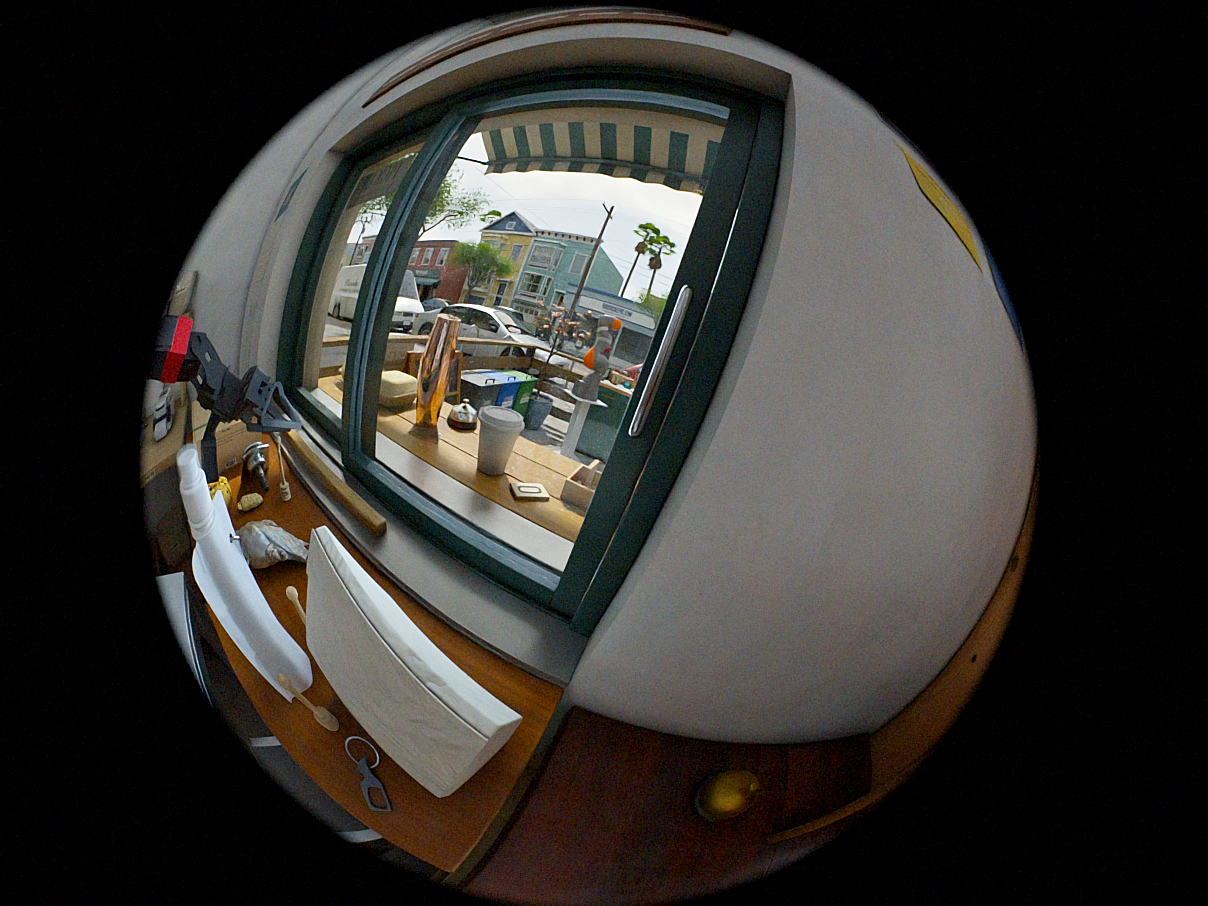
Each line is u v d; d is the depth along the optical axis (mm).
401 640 101
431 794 100
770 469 162
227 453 238
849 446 141
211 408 107
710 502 178
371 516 348
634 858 71
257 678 75
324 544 120
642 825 124
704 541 186
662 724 258
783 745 222
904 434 122
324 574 113
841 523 153
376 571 312
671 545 193
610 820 131
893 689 153
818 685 188
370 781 75
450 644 275
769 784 156
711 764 210
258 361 396
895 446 127
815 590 169
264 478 287
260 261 347
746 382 154
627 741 243
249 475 275
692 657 215
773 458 160
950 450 102
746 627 193
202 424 170
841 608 165
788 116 81
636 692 248
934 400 103
